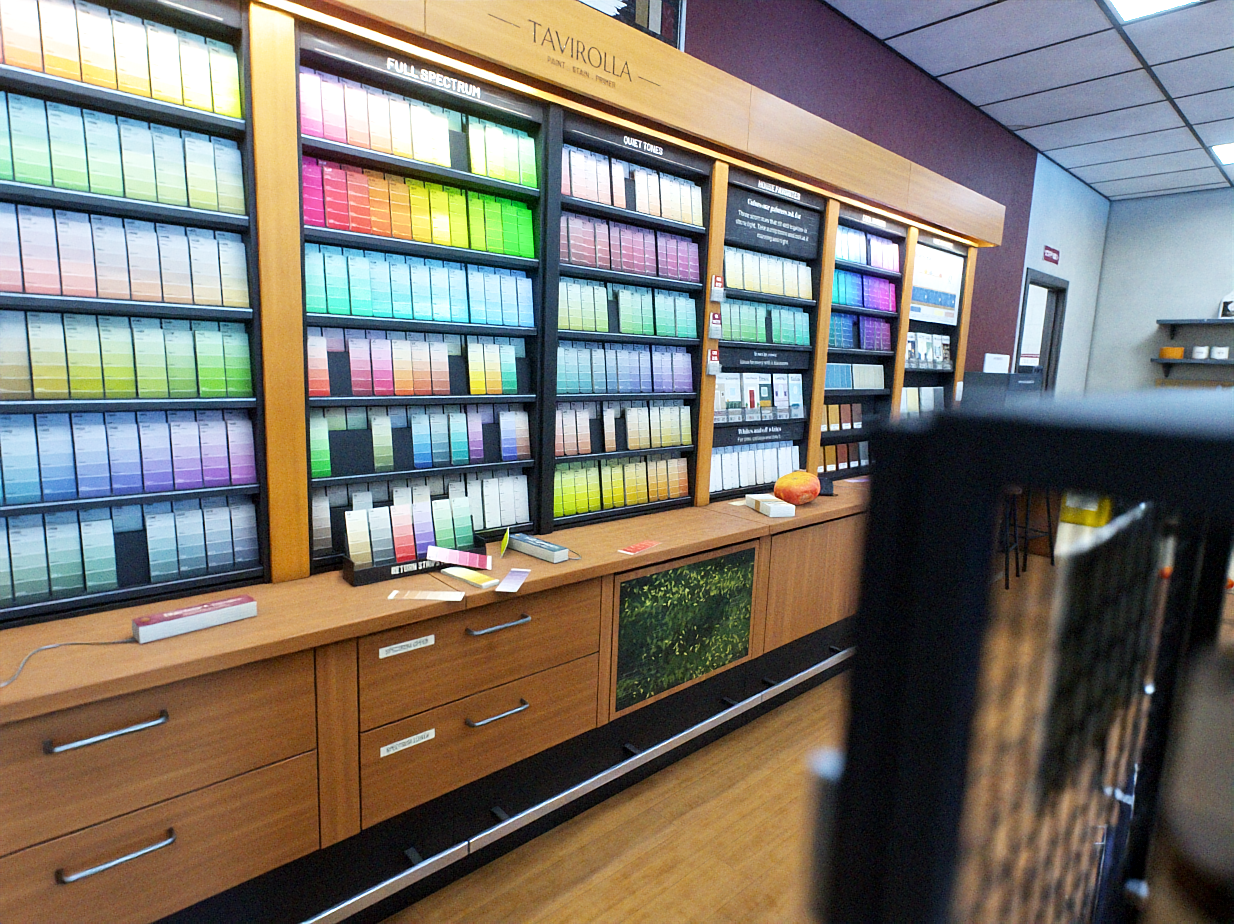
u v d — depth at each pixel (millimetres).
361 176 1659
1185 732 214
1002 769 2311
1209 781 200
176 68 1380
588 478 2282
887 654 209
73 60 1272
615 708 2004
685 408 2551
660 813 2023
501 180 1882
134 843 1212
